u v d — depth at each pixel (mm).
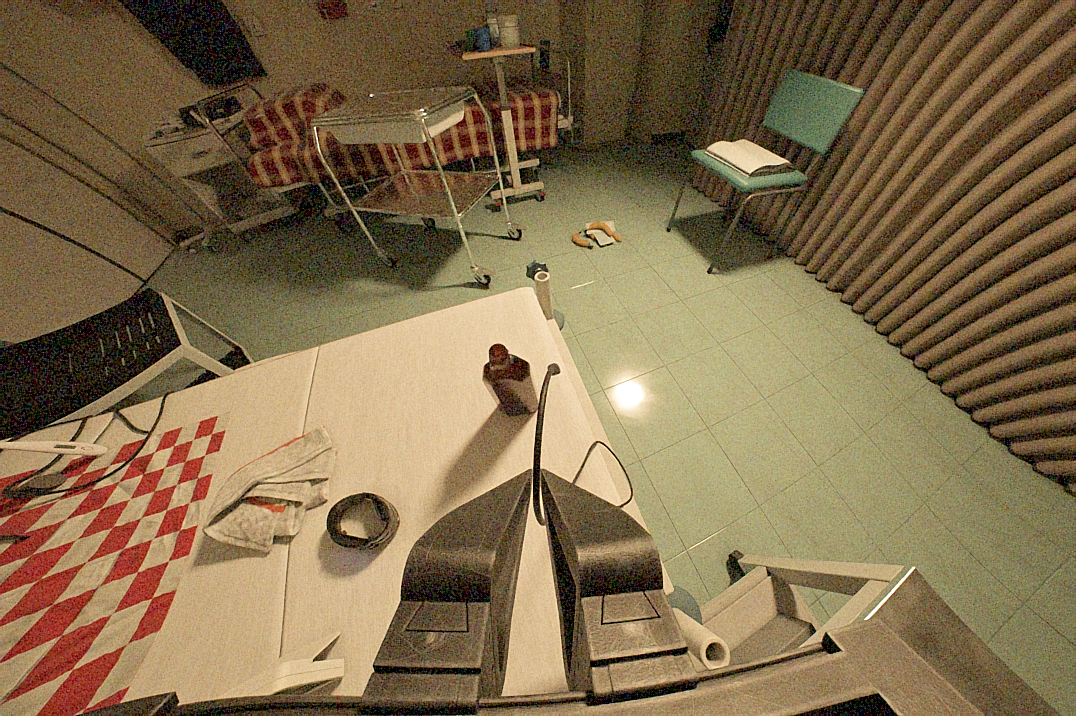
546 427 412
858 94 886
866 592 325
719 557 758
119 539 312
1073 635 600
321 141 1333
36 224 1303
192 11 1266
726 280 1441
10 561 305
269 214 1826
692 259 1547
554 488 101
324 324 1338
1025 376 783
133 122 1484
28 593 285
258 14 1384
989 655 259
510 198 2010
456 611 50
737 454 929
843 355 1151
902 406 993
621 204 1917
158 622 264
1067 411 741
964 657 258
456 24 1798
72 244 1384
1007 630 601
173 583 285
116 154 1546
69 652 255
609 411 1039
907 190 948
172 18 1258
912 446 899
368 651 260
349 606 284
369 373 473
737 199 1759
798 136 1138
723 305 1337
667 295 1383
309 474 354
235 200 1852
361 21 1589
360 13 1557
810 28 1030
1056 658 579
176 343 709
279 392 453
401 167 1484
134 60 1343
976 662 256
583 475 371
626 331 1256
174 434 403
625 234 1699
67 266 1344
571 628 73
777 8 1106
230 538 299
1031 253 714
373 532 332
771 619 513
